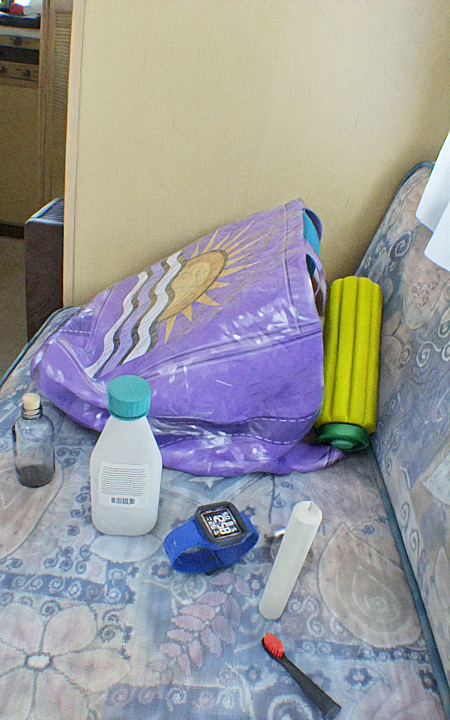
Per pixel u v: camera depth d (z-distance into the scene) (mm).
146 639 377
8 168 2055
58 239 867
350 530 503
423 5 647
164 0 650
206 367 474
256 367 477
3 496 465
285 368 489
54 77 1684
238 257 599
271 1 650
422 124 735
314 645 389
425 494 446
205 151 761
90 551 434
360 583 449
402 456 510
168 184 789
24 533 436
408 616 427
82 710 327
